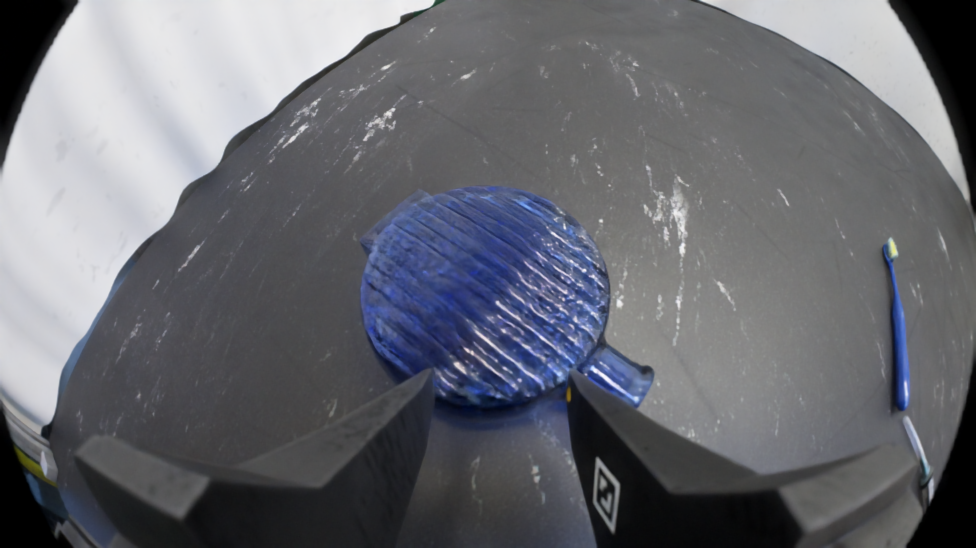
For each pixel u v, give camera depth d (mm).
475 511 138
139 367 178
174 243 231
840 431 131
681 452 53
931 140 279
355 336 182
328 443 59
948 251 175
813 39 373
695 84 292
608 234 204
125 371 177
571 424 92
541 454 148
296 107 309
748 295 178
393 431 71
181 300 202
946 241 182
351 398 166
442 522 136
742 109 272
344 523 51
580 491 139
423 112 278
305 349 180
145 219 228
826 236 195
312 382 171
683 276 187
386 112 283
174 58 200
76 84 116
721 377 157
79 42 98
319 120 289
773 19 403
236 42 239
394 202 227
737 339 166
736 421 145
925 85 204
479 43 345
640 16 391
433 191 230
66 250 164
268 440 156
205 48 221
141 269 222
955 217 200
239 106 284
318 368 174
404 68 325
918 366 133
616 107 269
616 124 257
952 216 201
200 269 214
